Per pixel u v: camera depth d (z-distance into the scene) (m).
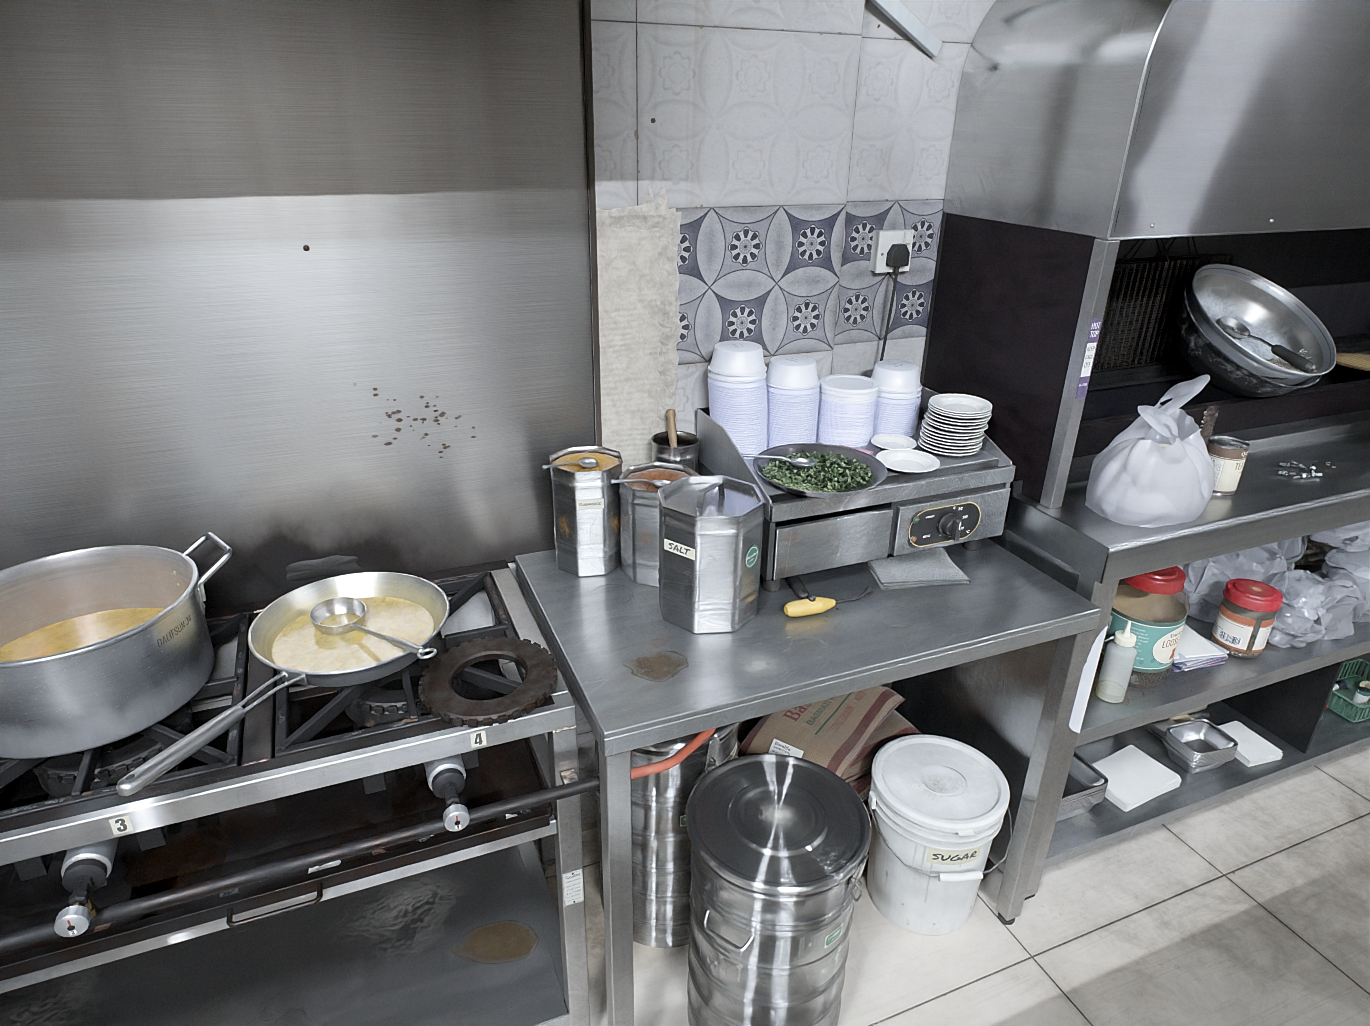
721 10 1.496
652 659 1.425
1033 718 1.849
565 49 1.458
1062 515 1.683
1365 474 1.908
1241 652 2.096
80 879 1.100
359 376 1.540
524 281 1.586
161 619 1.232
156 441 1.456
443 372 1.595
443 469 1.668
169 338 1.404
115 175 1.291
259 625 1.424
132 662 1.210
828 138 1.666
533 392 1.677
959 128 1.786
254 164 1.352
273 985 1.666
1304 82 1.525
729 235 1.666
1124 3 1.436
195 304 1.398
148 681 1.237
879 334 1.941
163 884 1.286
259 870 1.183
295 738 1.245
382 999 1.643
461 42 1.396
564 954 1.565
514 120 1.472
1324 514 1.789
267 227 1.394
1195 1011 1.762
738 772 1.628
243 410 1.490
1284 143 1.564
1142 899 2.015
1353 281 2.480
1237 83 1.468
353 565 1.674
